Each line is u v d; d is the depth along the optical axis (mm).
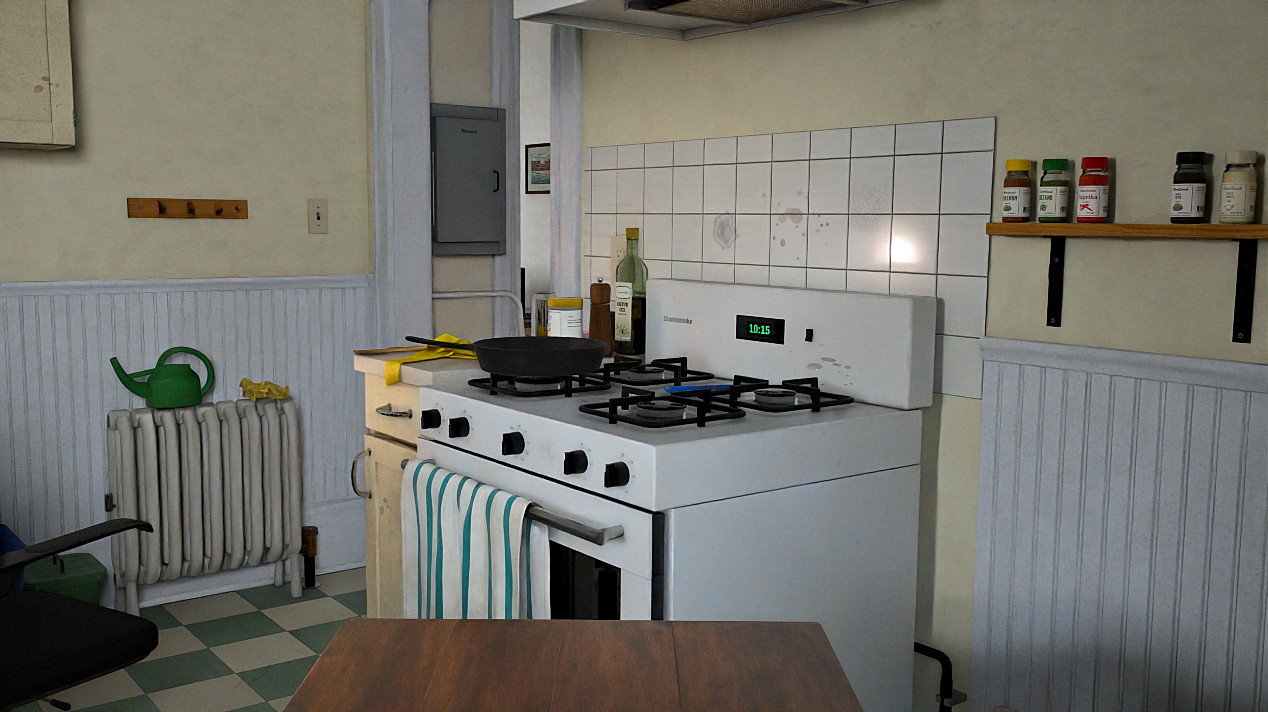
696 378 2370
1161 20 1766
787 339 2288
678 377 2340
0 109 3057
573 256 3007
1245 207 1645
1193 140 1738
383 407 2559
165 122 3594
